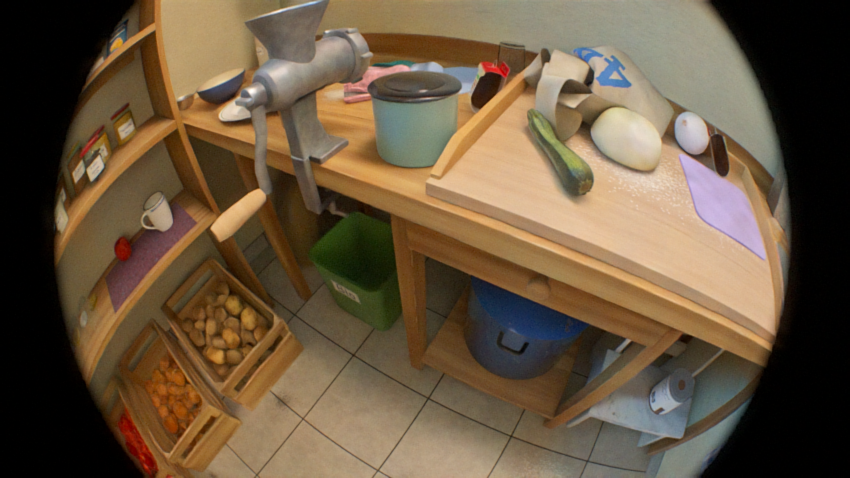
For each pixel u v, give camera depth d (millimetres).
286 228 1172
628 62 451
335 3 832
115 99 501
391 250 1132
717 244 278
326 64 357
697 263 261
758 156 391
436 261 1339
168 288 951
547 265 326
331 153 436
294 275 1092
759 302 199
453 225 366
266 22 261
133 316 788
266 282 1268
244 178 789
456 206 360
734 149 449
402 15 773
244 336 961
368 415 893
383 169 415
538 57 537
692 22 344
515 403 800
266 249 1403
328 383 968
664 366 843
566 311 430
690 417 567
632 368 450
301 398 922
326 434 837
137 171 703
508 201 337
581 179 316
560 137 432
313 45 330
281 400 909
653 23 432
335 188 444
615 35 520
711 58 369
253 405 863
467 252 465
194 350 874
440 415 892
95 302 527
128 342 759
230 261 1102
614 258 285
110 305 542
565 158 339
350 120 528
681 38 403
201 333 967
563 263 312
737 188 369
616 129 369
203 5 635
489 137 436
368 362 1029
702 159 436
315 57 342
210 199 775
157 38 402
